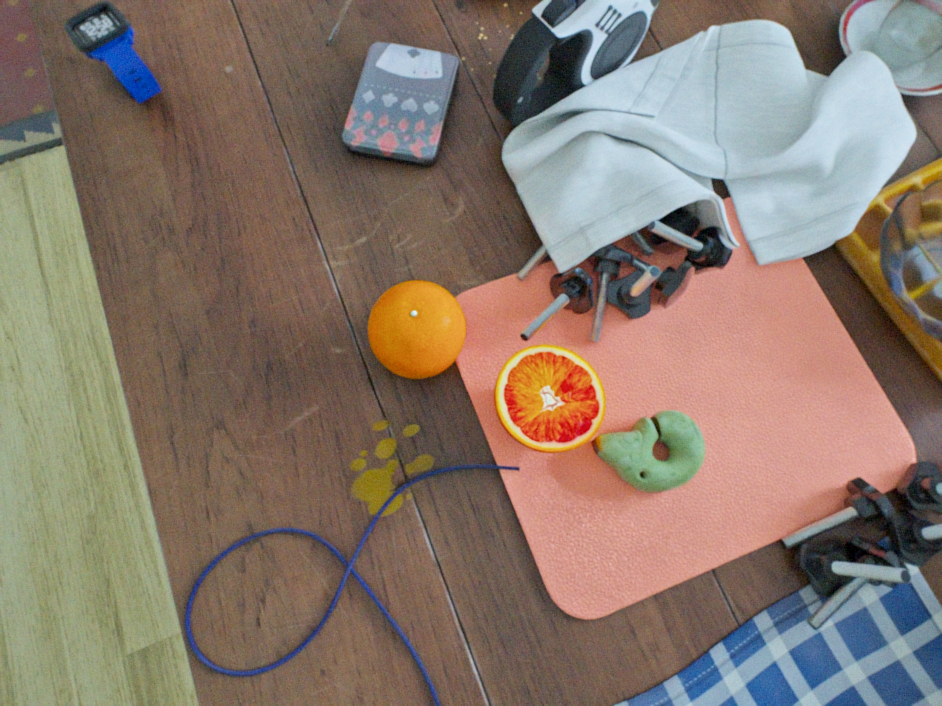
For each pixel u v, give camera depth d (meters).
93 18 0.434
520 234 0.449
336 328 0.424
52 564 1.075
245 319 0.425
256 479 0.393
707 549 0.380
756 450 0.399
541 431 0.359
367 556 0.379
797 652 0.365
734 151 0.446
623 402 0.408
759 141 0.470
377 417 0.406
